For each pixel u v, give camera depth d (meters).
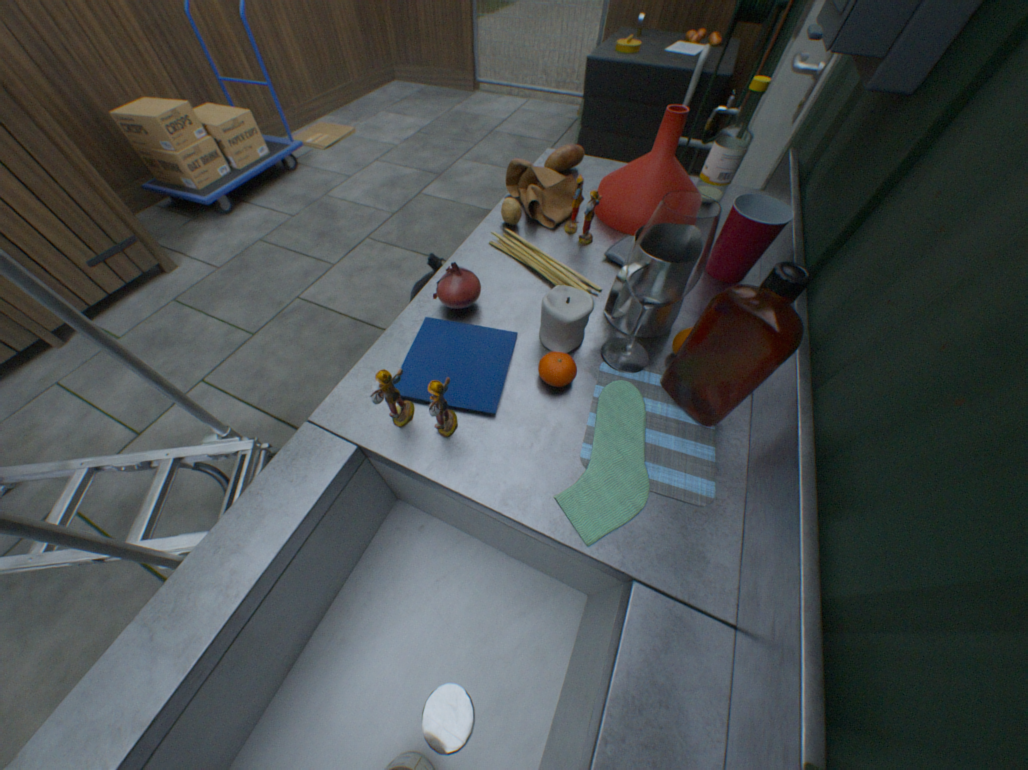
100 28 1.961
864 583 0.251
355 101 3.610
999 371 0.227
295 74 3.015
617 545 0.382
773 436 0.401
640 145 2.582
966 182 0.292
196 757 0.370
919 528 0.228
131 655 0.328
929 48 0.376
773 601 0.303
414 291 1.481
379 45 3.666
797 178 0.667
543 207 0.728
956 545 0.204
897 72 0.398
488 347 0.534
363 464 0.479
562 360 0.484
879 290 0.365
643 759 0.287
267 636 0.414
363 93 3.693
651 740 0.294
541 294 0.614
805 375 0.400
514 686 0.482
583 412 0.478
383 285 1.938
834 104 0.643
